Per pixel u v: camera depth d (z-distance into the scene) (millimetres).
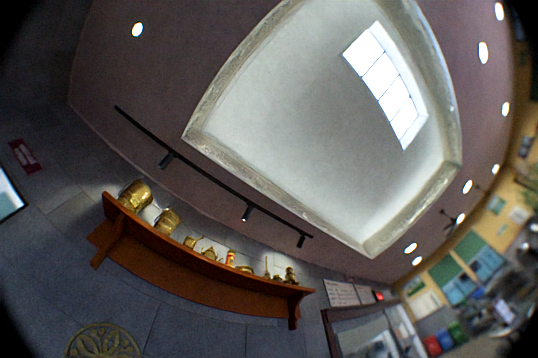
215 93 1052
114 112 753
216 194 1172
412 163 1521
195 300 615
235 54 768
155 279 550
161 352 276
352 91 1131
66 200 359
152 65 648
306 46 943
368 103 1179
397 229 1875
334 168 1524
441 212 1546
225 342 502
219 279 816
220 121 1250
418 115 1343
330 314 1066
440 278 2087
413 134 1344
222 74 933
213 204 1222
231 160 1347
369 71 1172
